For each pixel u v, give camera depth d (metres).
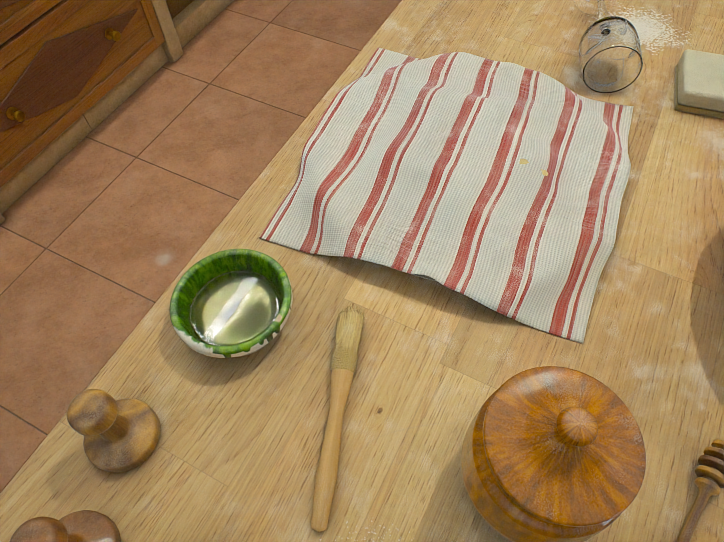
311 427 0.474
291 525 0.433
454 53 0.701
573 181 0.588
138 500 0.445
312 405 0.484
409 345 0.513
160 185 1.743
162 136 1.860
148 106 1.942
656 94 0.689
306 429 0.473
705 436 0.463
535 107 0.639
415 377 0.496
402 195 0.572
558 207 0.562
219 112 1.918
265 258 0.521
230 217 0.598
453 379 0.494
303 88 1.976
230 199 1.706
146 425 0.458
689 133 0.652
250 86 1.987
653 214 0.589
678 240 0.570
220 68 2.045
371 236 0.550
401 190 0.573
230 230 0.589
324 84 1.985
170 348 0.516
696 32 0.754
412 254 0.540
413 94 0.639
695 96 0.649
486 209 0.552
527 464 0.340
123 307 1.508
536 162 0.571
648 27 0.761
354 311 0.507
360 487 0.447
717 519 0.429
